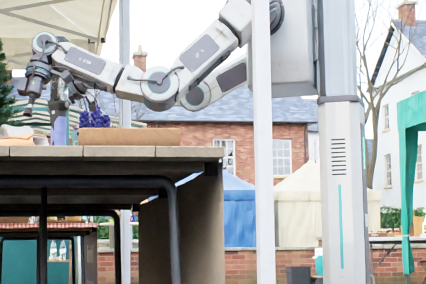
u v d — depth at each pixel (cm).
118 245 352.7
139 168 202.8
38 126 1291.8
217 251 208.2
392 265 1545.3
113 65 235.1
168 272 283.5
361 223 244.6
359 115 249.1
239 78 282.8
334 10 253.0
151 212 325.2
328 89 250.9
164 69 233.1
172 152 195.6
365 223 248.0
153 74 232.2
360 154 247.2
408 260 1095.5
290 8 248.6
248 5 238.0
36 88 231.9
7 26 780.3
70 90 279.9
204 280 225.0
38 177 205.9
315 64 257.8
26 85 233.1
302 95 268.3
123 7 492.4
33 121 1246.4
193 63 234.7
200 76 237.4
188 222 247.6
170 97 231.4
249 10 237.3
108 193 279.0
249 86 253.7
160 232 303.5
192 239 241.5
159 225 305.9
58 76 234.0
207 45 236.3
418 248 1556.6
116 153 193.4
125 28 491.2
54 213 349.4
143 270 348.4
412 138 1115.2
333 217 245.1
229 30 236.4
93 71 234.1
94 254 631.3
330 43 252.3
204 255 225.4
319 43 254.8
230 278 1497.8
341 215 244.5
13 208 350.3
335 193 245.7
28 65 233.7
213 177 212.2
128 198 327.1
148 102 233.1
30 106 231.1
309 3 253.5
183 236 254.7
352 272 242.0
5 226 592.0
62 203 350.7
